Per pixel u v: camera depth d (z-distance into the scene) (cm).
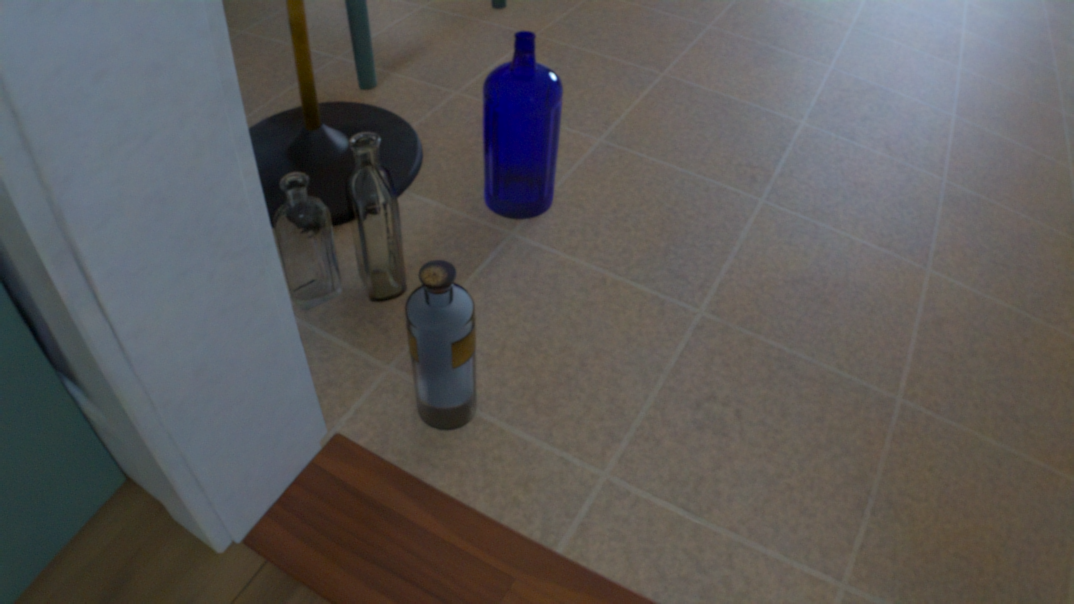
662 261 83.6
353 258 82.1
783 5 136.6
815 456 66.8
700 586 58.1
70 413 52.9
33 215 31.1
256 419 54.6
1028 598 56.3
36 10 26.2
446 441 66.7
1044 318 80.6
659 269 82.7
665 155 97.6
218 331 46.8
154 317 41.0
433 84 107.8
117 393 41.2
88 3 28.5
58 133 30.1
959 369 74.5
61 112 29.8
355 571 57.4
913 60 125.4
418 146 94.0
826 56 122.3
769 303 79.9
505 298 78.8
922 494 64.0
